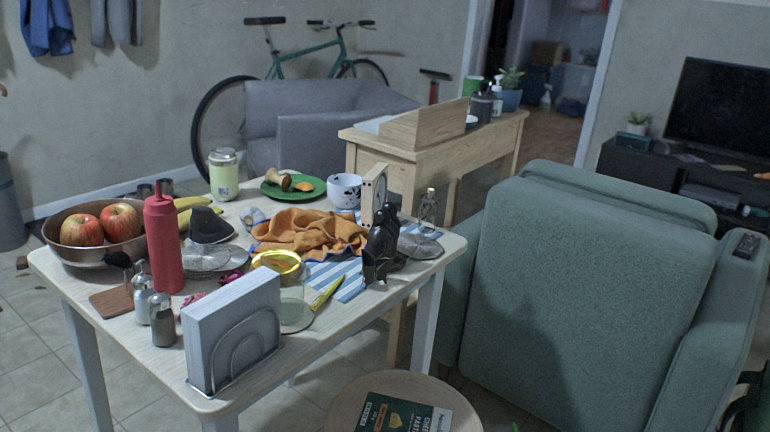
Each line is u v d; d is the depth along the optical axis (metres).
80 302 0.885
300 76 3.748
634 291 1.205
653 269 1.163
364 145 1.609
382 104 2.491
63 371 1.743
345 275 1.010
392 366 1.862
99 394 1.165
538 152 4.203
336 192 1.246
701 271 1.112
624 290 1.221
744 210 2.509
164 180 2.872
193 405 0.700
